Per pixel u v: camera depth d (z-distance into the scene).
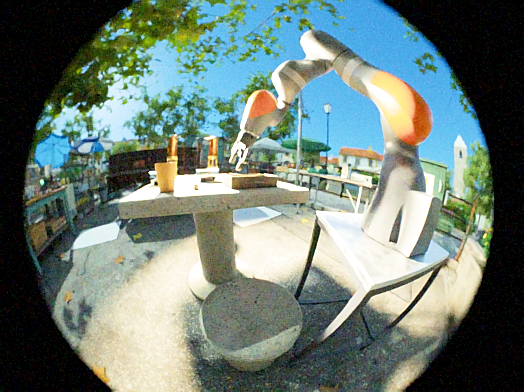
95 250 0.713
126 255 0.880
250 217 2.164
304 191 0.542
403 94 0.111
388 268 0.157
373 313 0.492
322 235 1.662
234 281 0.426
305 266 0.530
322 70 0.331
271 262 1.158
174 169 0.383
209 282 0.767
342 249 0.261
